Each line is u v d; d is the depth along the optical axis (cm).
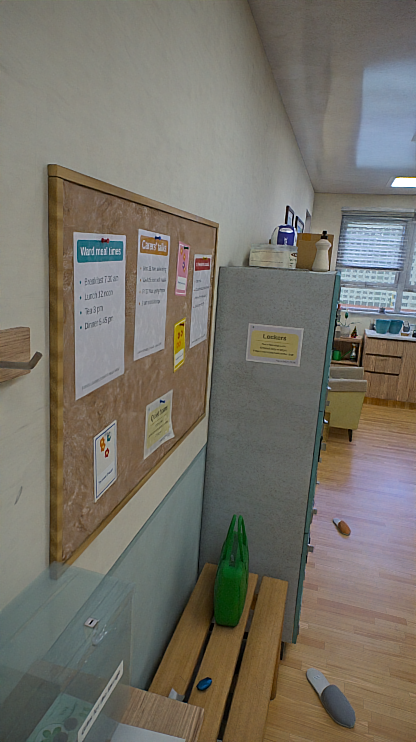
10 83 65.6
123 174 100.4
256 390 193.6
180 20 120.7
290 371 188.5
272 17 192.3
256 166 236.7
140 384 120.1
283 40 211.0
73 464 92.0
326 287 178.9
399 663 218.9
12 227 69.1
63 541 92.0
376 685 206.7
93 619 69.3
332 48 215.9
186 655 157.3
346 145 382.7
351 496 371.8
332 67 236.0
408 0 175.6
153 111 111.3
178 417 155.4
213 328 191.7
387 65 230.5
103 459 104.3
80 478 95.4
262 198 264.0
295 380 188.7
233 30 168.0
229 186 189.0
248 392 194.6
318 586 265.7
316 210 645.8
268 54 225.7
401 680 210.2
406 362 602.4
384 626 240.2
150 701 82.8
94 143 87.9
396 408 616.8
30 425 79.0
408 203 616.0
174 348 142.5
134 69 99.9
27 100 69.2
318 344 183.7
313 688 202.4
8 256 68.9
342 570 281.1
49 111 74.3
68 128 79.6
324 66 235.3
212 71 150.6
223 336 192.8
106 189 90.6
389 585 271.1
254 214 247.0
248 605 181.4
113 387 105.0
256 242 262.6
